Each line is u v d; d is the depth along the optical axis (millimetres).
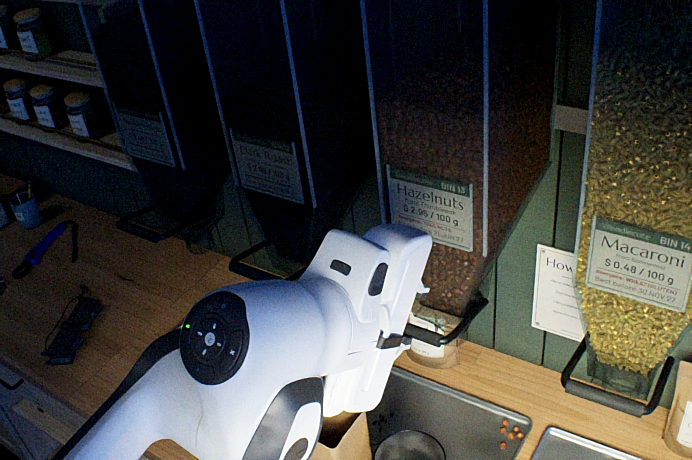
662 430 1164
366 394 720
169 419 588
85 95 1588
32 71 1536
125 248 1781
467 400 1269
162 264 1709
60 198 2023
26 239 1868
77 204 1984
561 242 1128
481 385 1299
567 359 1266
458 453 1180
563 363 1277
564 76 967
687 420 1069
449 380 1319
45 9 1558
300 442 569
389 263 673
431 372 1340
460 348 1381
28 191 1907
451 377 1324
